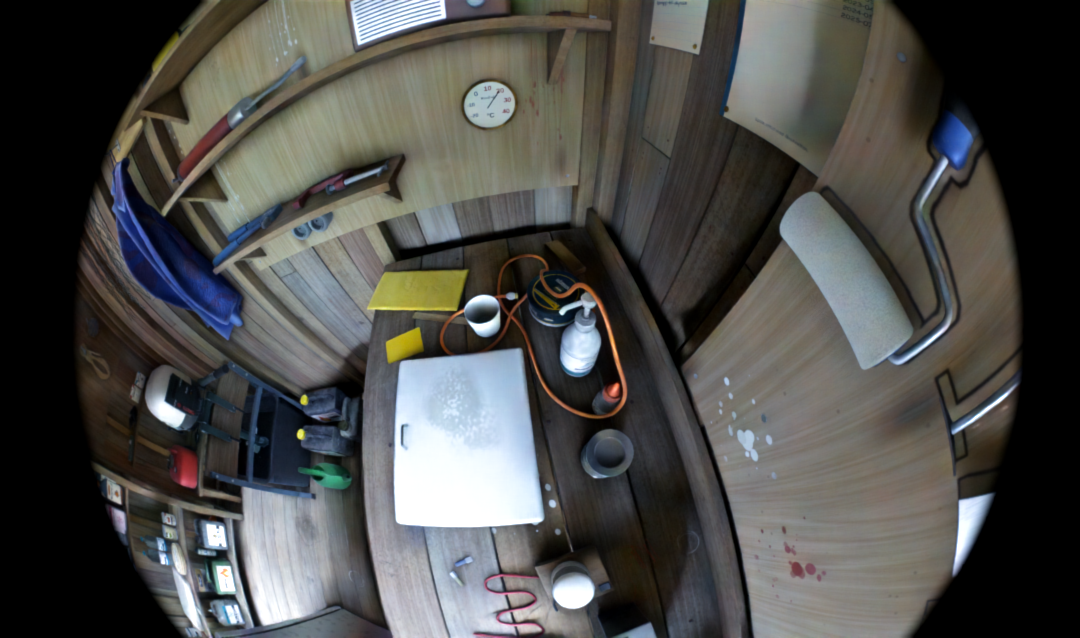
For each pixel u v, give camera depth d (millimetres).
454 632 251
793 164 176
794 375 193
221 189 281
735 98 206
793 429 192
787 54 102
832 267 108
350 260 714
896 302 69
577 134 521
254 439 785
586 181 650
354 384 1361
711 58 202
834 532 109
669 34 236
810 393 172
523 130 493
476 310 564
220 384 651
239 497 830
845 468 120
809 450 168
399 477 386
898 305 68
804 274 167
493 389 479
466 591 302
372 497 379
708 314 416
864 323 89
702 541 337
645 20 260
